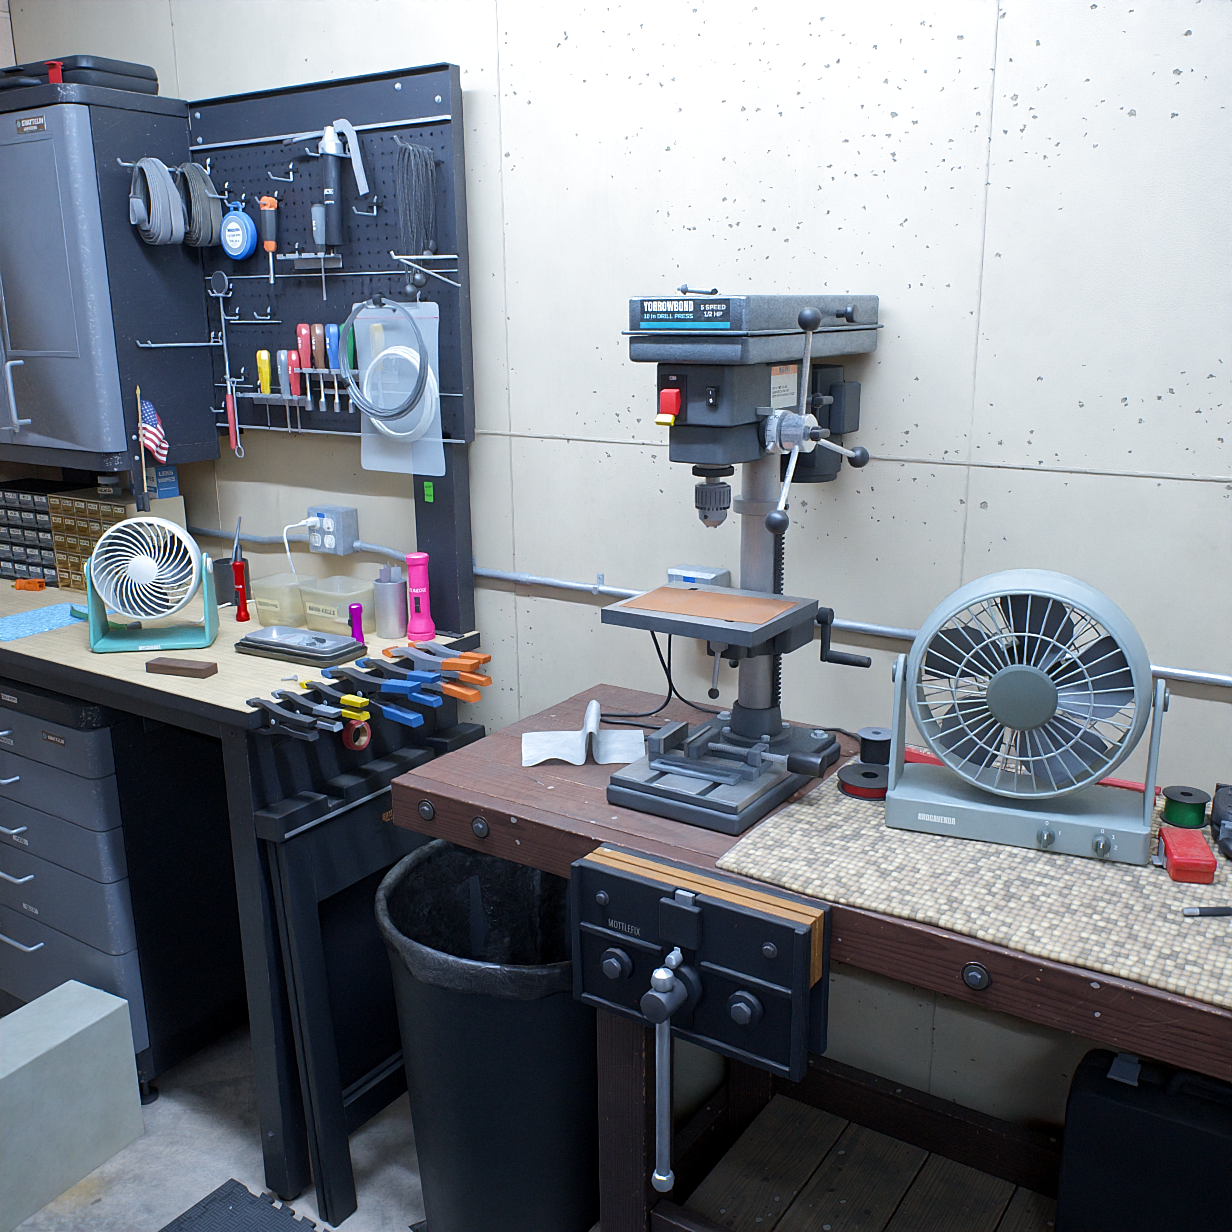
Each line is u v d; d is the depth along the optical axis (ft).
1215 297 5.527
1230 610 5.777
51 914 8.722
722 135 6.698
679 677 7.651
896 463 6.547
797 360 5.911
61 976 8.839
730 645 6.005
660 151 6.931
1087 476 6.009
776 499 6.099
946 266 6.172
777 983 4.916
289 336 8.574
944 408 6.336
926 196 6.152
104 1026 8.111
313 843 7.280
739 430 5.522
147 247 8.522
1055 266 5.881
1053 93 5.720
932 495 6.473
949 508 6.437
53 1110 7.823
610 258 7.269
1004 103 5.850
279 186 8.311
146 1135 8.511
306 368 8.322
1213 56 5.329
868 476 6.653
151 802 8.412
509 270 7.704
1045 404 6.047
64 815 8.318
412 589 8.090
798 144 6.467
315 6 8.126
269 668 7.575
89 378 8.404
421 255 7.469
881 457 6.581
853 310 5.832
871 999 7.373
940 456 6.403
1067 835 5.310
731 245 6.811
